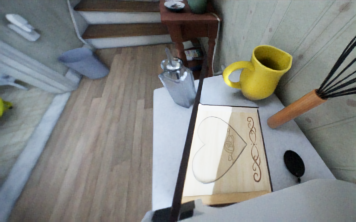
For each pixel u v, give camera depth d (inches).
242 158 7.62
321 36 8.38
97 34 47.65
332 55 8.01
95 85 40.86
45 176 25.61
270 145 9.77
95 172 27.31
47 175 25.75
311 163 9.42
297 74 10.94
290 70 11.59
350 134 8.02
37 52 31.24
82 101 36.77
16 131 29.54
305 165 9.25
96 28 49.97
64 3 42.22
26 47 29.28
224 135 8.46
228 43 25.73
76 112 34.53
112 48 53.56
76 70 37.54
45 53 32.98
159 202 6.69
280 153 9.51
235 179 6.87
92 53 38.20
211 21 23.78
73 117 33.59
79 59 40.13
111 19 52.45
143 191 26.68
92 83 41.14
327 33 8.00
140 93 41.82
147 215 2.53
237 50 22.15
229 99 12.01
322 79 8.95
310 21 8.86
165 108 10.26
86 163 28.01
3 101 31.16
